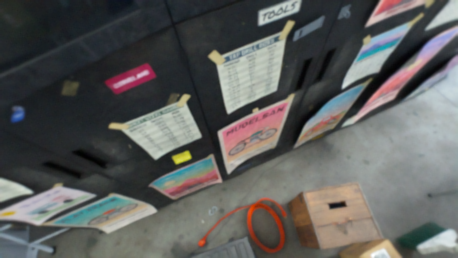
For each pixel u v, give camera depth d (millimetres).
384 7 664
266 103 897
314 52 731
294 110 1071
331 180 1659
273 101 906
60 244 1629
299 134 1433
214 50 548
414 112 1853
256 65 664
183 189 1430
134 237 1604
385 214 1520
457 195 1533
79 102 522
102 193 997
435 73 1358
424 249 1271
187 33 482
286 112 1048
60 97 490
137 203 1303
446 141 1714
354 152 1742
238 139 1068
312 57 749
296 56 710
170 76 567
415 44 987
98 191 964
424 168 1636
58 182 777
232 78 670
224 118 863
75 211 1043
